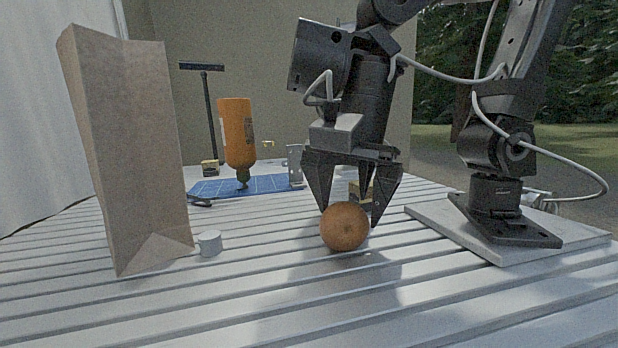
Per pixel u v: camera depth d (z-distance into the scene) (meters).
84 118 0.271
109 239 0.336
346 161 0.433
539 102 0.310
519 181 0.330
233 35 1.858
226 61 1.887
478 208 0.360
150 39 1.633
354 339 0.195
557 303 0.223
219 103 0.564
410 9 0.258
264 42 1.923
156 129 0.306
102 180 0.270
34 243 0.392
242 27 1.861
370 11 0.267
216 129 1.984
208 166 0.817
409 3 0.256
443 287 0.248
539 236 0.291
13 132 0.462
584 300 0.233
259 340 0.198
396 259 0.300
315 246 0.345
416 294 0.240
